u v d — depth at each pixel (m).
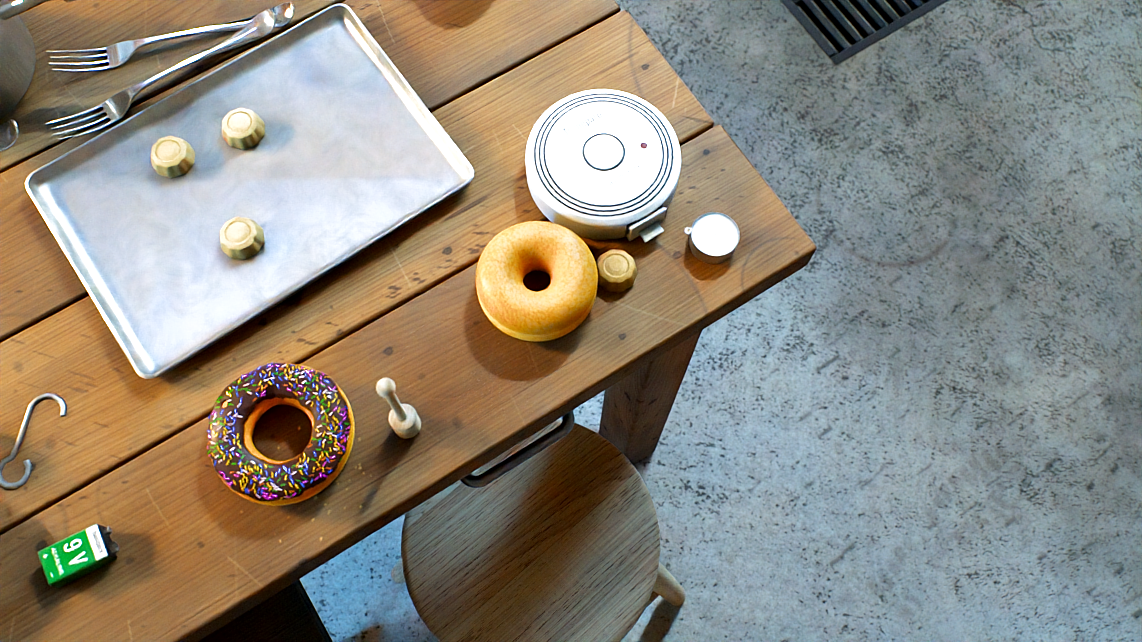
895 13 1.945
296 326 0.794
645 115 0.824
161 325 0.789
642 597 1.028
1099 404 1.559
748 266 0.815
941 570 1.471
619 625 1.018
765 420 1.545
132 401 0.772
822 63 1.763
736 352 1.582
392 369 0.783
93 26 0.886
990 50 1.776
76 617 0.718
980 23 1.795
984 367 1.577
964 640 1.438
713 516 1.494
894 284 1.623
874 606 1.453
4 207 0.826
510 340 0.792
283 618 1.009
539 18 0.894
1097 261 1.641
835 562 1.474
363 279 0.808
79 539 0.719
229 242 0.797
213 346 0.788
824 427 1.542
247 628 1.005
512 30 0.889
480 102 0.864
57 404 0.771
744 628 1.441
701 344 1.585
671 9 1.799
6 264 0.809
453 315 0.798
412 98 0.852
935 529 1.491
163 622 0.717
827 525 1.492
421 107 0.846
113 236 0.814
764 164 1.695
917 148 1.708
